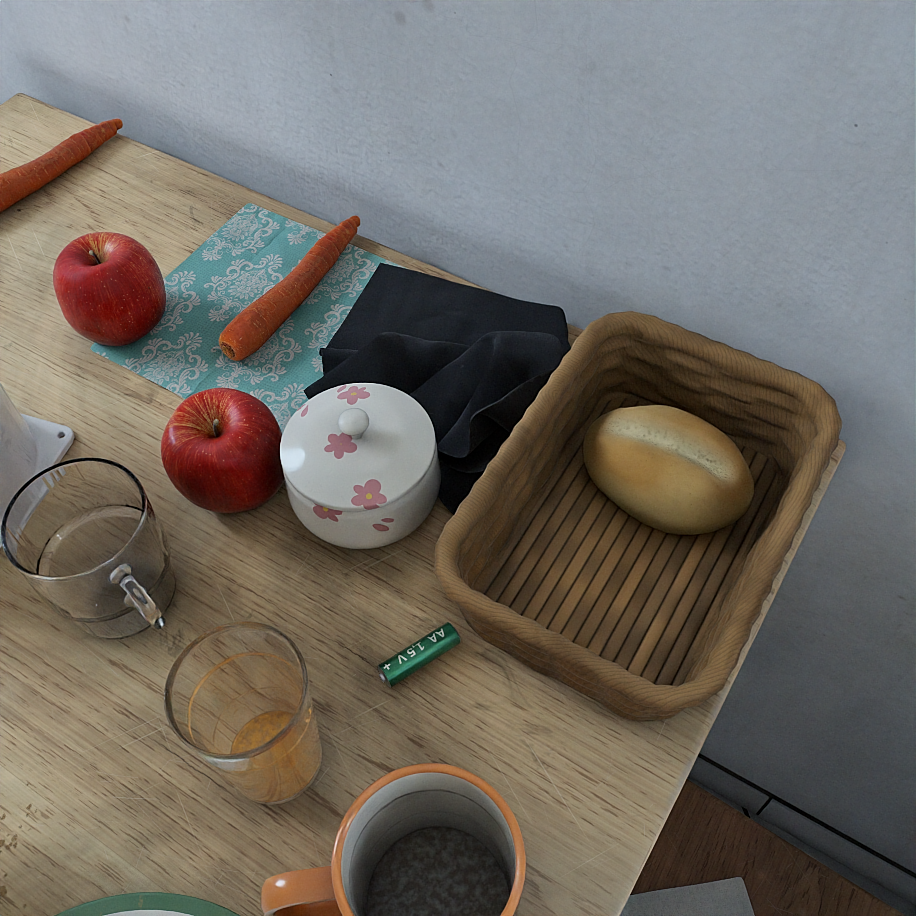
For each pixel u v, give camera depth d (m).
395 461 0.542
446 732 0.530
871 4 0.452
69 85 0.883
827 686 0.915
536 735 0.528
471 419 0.604
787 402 0.592
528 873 0.486
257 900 0.482
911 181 0.505
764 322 0.631
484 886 0.477
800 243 0.572
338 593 0.582
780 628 0.887
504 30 0.577
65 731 0.536
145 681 0.552
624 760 0.518
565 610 0.564
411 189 0.728
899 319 0.572
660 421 0.576
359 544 0.561
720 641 0.490
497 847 0.464
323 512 0.542
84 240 0.675
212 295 0.730
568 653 0.482
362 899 0.459
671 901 0.750
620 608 0.563
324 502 0.534
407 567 0.591
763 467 0.619
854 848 1.127
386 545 0.571
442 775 0.425
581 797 0.508
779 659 0.928
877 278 0.560
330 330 0.706
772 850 0.772
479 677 0.548
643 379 0.640
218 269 0.747
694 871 0.764
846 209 0.538
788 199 0.554
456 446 0.626
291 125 0.751
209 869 0.491
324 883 0.408
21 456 0.613
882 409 0.629
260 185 0.832
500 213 0.694
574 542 0.590
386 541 0.563
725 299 0.636
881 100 0.483
